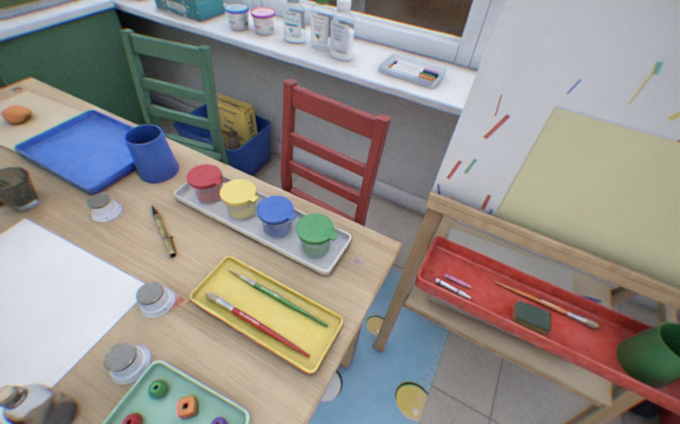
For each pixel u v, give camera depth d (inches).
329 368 17.90
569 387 29.48
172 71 64.67
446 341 41.67
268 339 18.64
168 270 21.35
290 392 17.03
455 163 23.50
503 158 21.81
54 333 18.32
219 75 59.05
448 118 43.44
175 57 38.58
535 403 37.48
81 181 26.06
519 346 30.42
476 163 22.80
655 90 16.72
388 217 55.01
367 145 52.89
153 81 41.54
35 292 19.85
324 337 18.88
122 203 24.92
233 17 42.37
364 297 20.79
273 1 46.71
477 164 22.81
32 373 16.95
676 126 17.04
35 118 31.00
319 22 38.44
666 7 15.13
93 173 26.72
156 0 46.90
